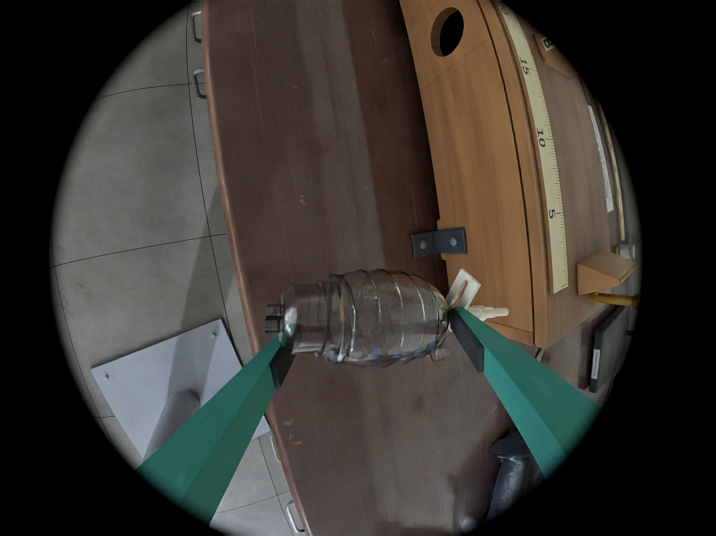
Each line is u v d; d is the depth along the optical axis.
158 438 0.636
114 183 0.822
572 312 0.176
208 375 0.950
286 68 0.195
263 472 1.044
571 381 0.381
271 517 1.055
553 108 0.164
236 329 1.000
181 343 0.913
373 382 0.231
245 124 0.185
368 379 0.229
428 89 0.220
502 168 0.173
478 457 0.294
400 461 0.247
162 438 0.637
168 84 0.873
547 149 0.154
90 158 0.781
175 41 0.866
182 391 0.906
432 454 0.263
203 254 0.949
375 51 0.225
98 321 0.809
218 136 0.180
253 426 0.069
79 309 0.781
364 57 0.221
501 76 0.157
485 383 0.290
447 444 0.271
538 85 0.152
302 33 0.198
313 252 0.207
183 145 0.909
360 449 0.228
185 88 0.899
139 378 0.854
